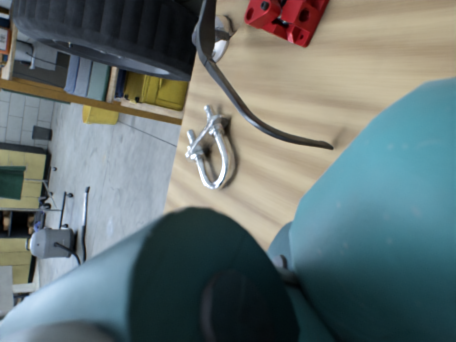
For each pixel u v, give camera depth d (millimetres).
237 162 288
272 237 246
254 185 268
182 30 1036
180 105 1832
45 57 3799
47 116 6283
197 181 338
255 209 264
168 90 1776
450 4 163
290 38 239
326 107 218
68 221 4406
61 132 5394
